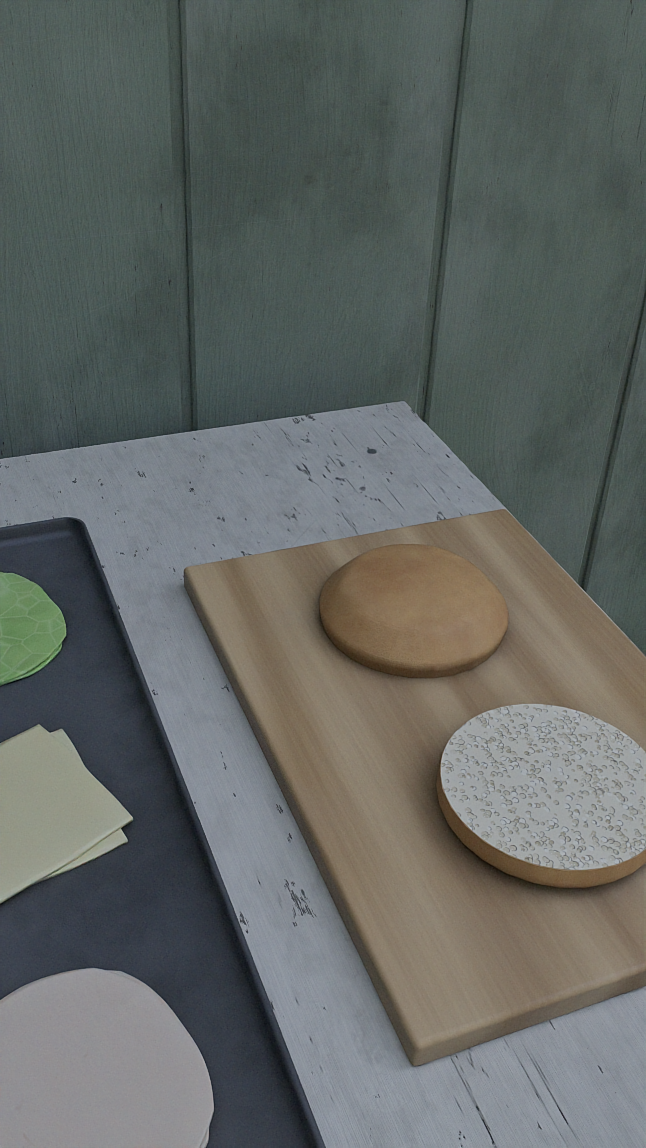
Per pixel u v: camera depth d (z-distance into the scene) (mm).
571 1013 453
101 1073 416
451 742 530
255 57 734
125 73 710
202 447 817
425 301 885
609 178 883
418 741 554
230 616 630
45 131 712
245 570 666
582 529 1096
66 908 479
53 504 747
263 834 522
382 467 804
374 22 749
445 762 519
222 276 811
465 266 880
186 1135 398
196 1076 416
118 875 495
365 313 871
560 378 979
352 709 571
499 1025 435
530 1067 433
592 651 617
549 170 860
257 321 841
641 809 500
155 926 474
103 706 583
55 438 835
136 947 465
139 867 499
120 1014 436
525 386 970
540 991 442
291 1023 444
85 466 789
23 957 459
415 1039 423
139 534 722
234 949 463
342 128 782
